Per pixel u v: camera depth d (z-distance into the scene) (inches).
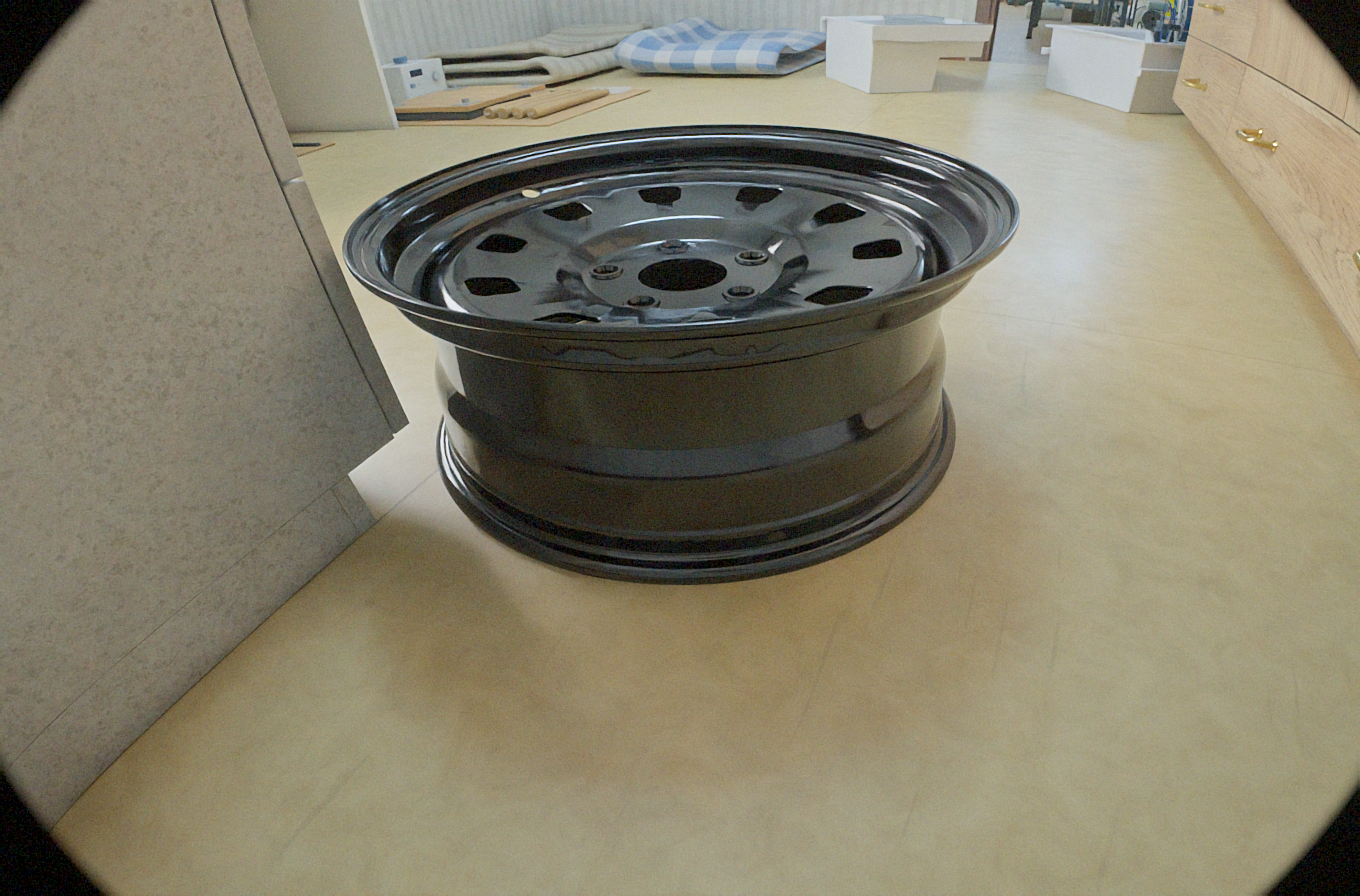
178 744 14.44
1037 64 99.60
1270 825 11.39
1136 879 11.10
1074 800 12.59
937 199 21.07
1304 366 25.07
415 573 18.80
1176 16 122.47
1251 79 37.10
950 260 18.30
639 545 17.97
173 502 14.41
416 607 17.79
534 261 20.68
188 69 11.93
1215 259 34.07
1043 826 12.23
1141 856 11.46
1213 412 22.87
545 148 25.26
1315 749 12.56
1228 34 42.69
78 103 10.26
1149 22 167.61
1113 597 16.70
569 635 16.83
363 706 15.34
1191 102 53.16
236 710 15.25
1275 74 32.53
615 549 18.27
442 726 14.87
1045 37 140.55
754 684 15.43
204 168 13.00
